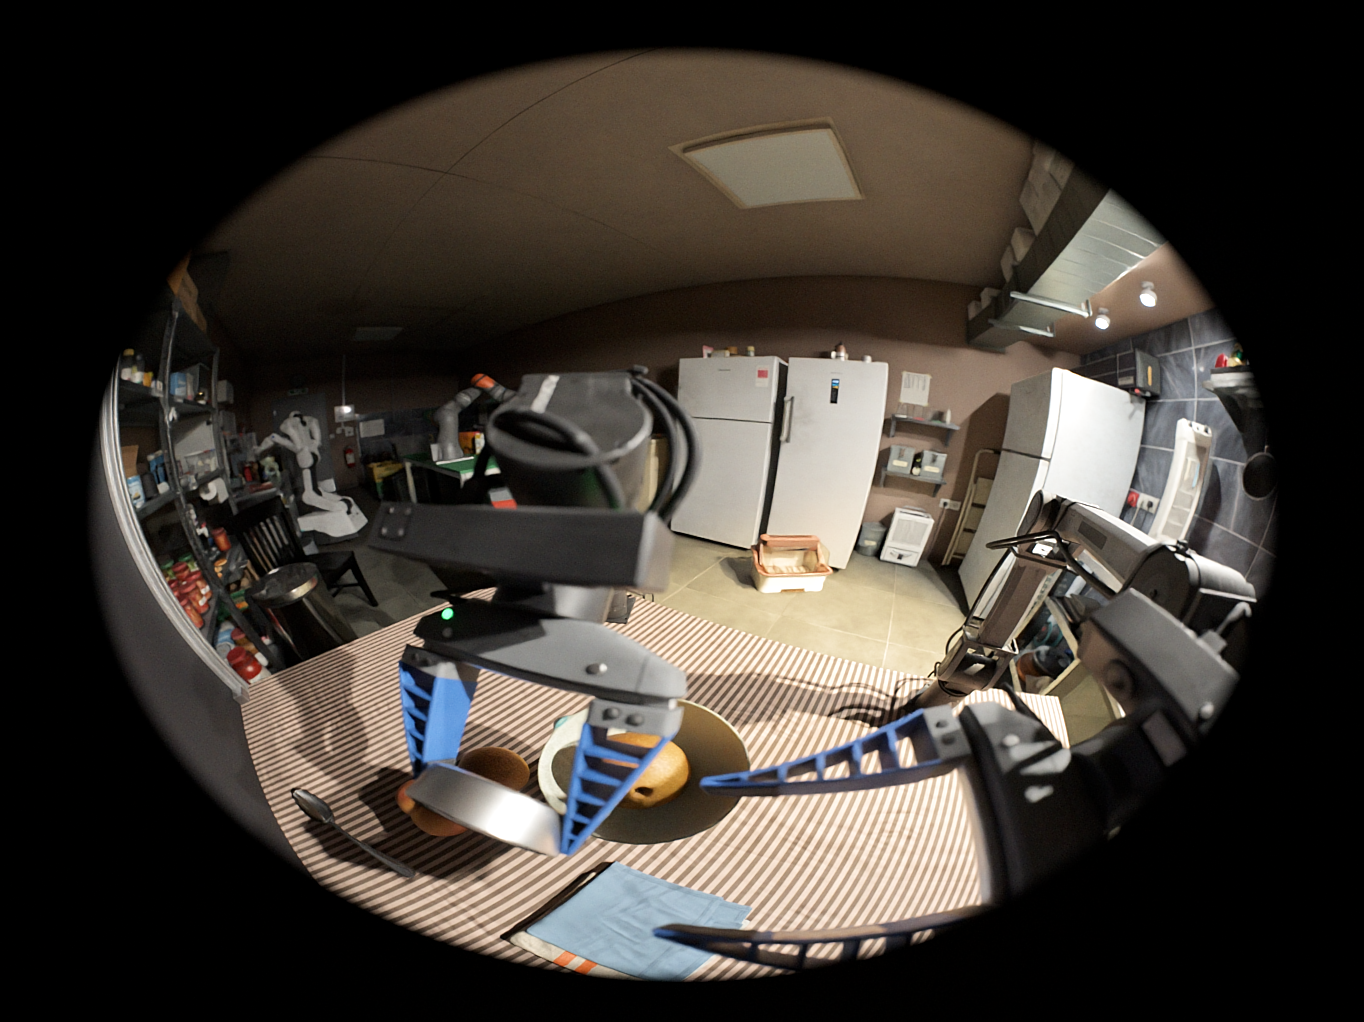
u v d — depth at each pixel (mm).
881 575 2177
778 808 236
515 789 217
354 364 3470
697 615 1728
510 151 434
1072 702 481
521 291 2454
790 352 2432
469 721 339
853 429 1841
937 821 157
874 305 1906
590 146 504
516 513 99
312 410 3169
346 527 2139
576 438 99
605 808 75
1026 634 1056
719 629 625
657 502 134
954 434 2004
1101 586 103
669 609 690
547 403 117
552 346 3732
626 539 90
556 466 98
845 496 2013
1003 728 63
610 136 442
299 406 2942
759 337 2503
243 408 1851
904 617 1649
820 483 2072
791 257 1733
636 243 1639
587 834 68
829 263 1726
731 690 460
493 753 247
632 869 143
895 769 69
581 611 134
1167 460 495
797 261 1789
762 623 1660
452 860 102
